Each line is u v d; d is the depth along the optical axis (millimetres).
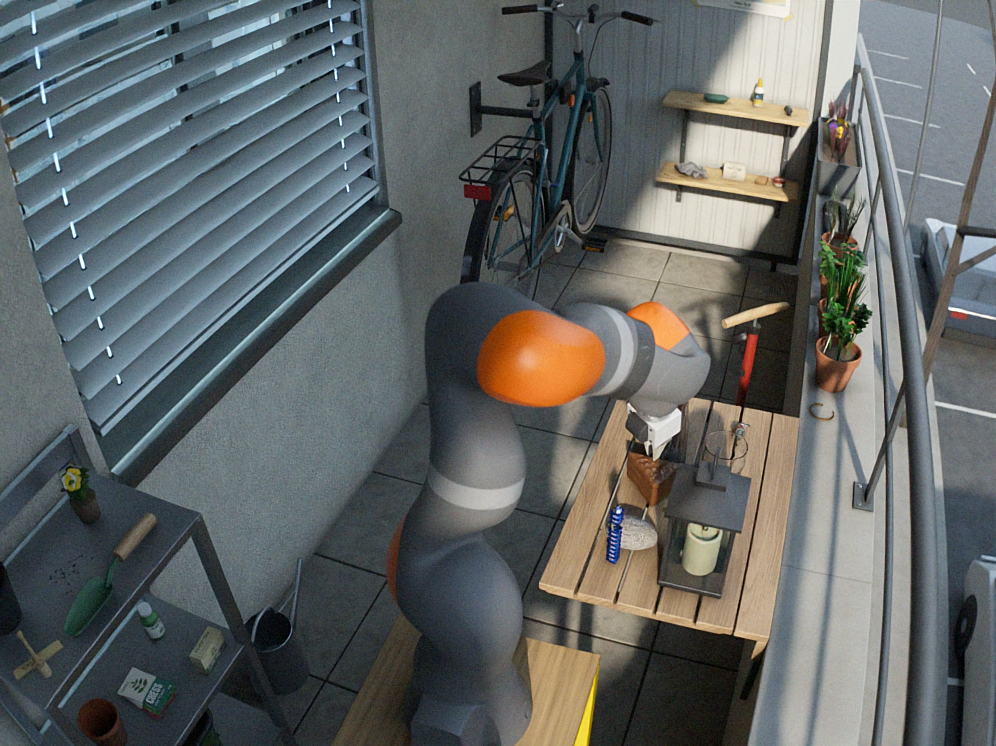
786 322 3504
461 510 1080
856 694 1237
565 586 1442
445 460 1070
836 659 1301
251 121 1867
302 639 2206
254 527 2120
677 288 3755
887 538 1299
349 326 2431
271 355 2056
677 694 2042
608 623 2244
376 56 2231
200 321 1800
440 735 1256
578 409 3038
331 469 2492
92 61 4116
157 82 1503
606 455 1727
